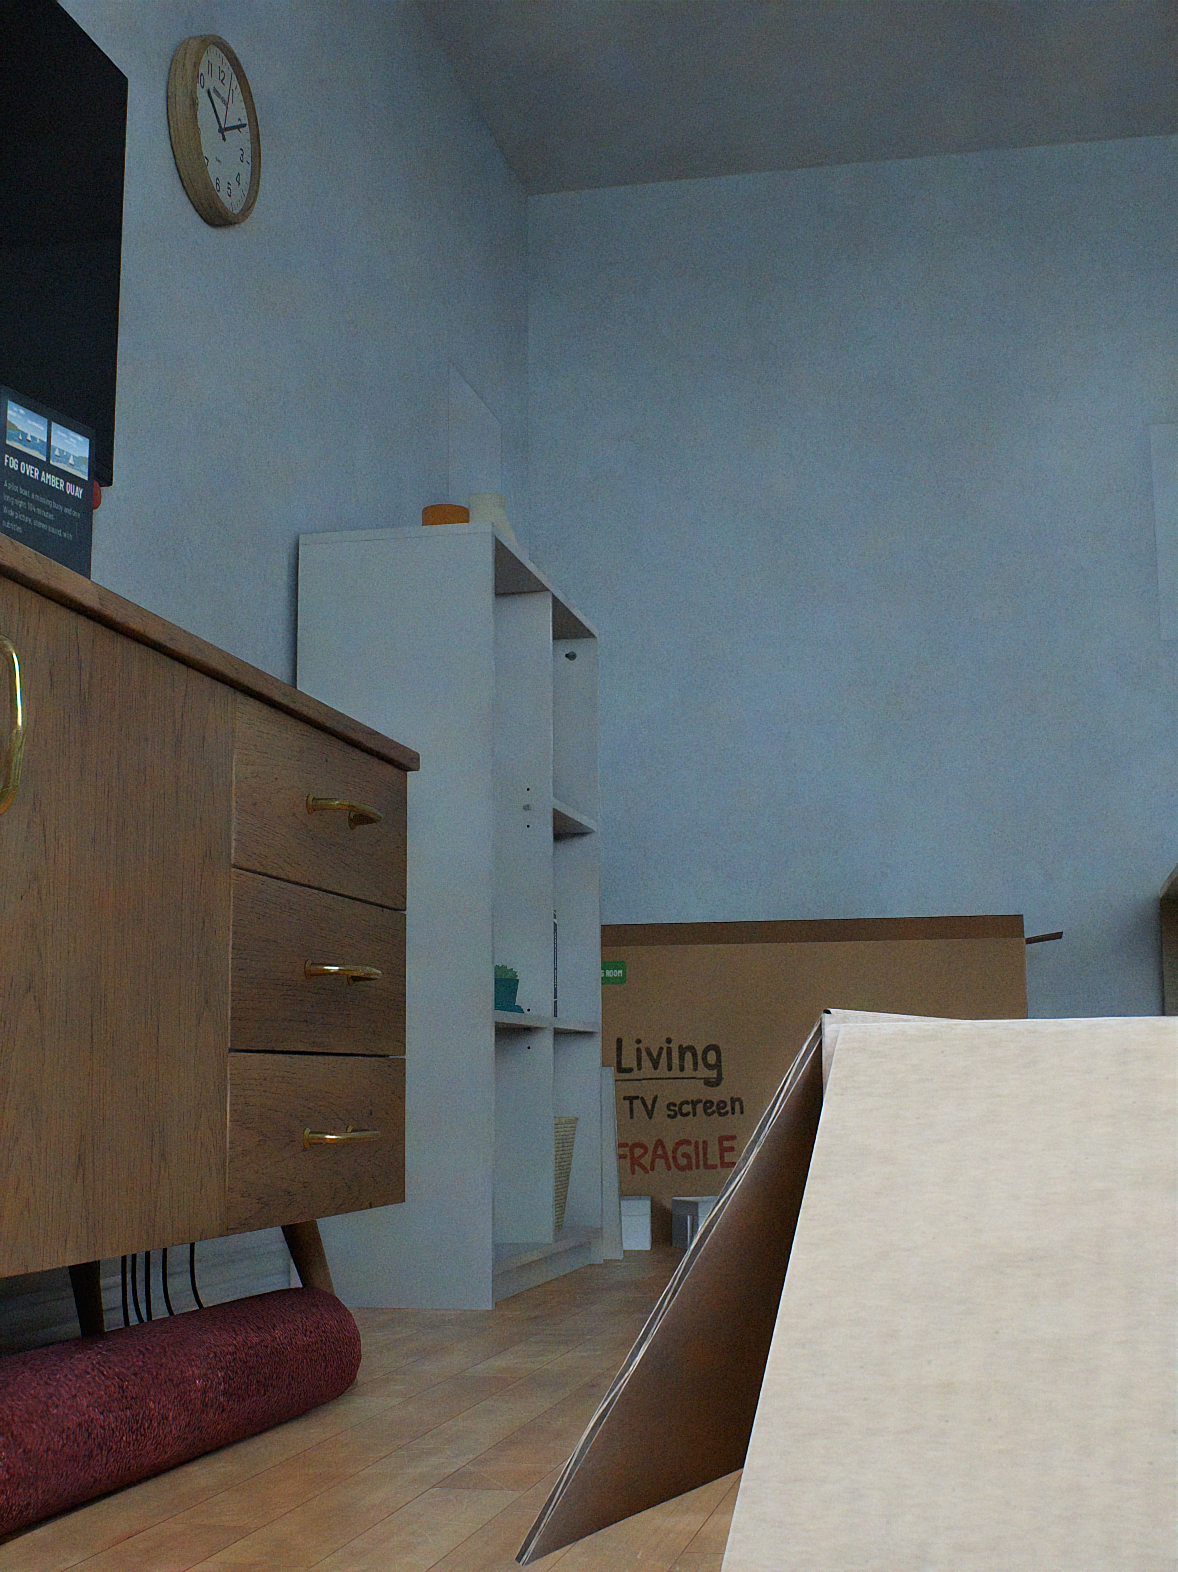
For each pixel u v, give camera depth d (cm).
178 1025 170.4
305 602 322.4
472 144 446.3
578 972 384.5
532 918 347.6
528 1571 138.4
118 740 161.1
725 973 432.7
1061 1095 47.6
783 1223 57.3
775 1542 42.6
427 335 406.5
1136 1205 44.9
